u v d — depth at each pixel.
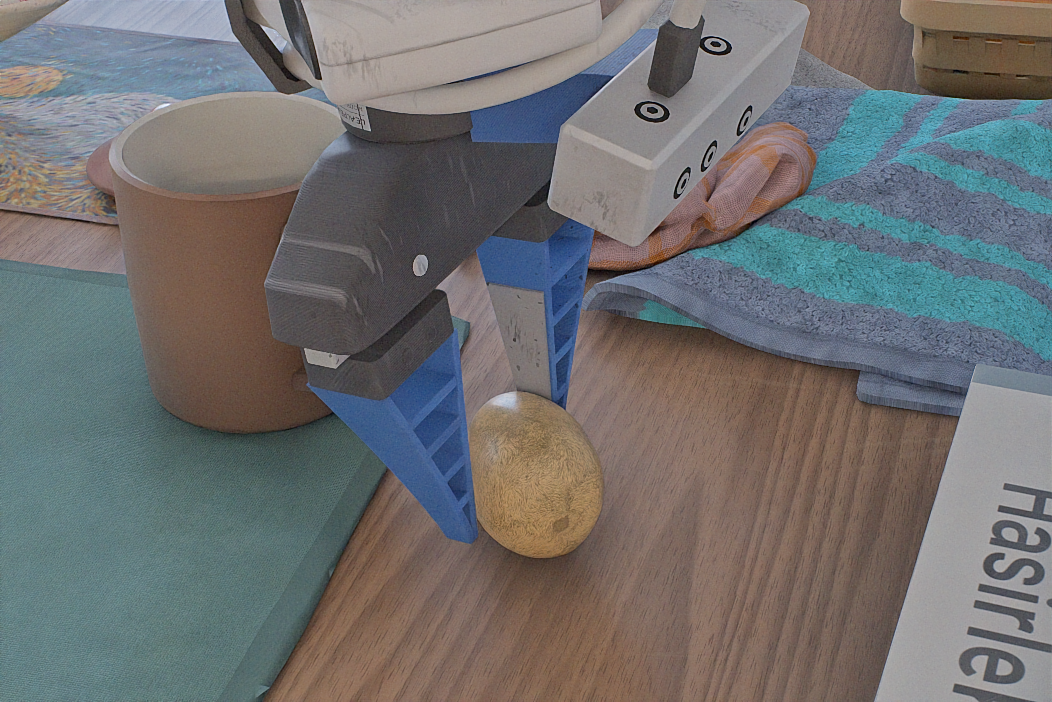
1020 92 0.818
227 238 0.558
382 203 0.454
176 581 0.543
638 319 0.673
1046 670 0.441
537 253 0.530
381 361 0.465
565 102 0.446
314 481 0.586
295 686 0.505
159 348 0.593
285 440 0.606
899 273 0.654
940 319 0.638
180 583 0.542
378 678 0.508
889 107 0.743
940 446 0.601
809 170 0.705
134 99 0.847
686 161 0.422
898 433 0.608
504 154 0.494
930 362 0.626
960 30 0.799
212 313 0.573
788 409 0.621
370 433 0.495
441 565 0.550
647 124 0.413
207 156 0.625
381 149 0.468
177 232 0.560
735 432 0.609
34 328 0.670
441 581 0.544
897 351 0.633
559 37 0.393
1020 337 0.629
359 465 0.593
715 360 0.648
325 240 0.456
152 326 0.590
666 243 0.680
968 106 0.734
